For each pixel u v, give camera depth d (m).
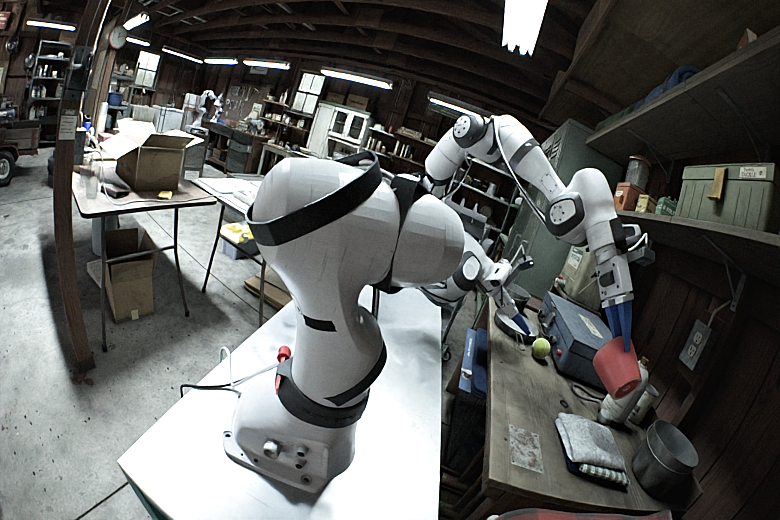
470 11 2.044
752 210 0.241
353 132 4.669
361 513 0.298
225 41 5.469
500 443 0.456
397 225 0.264
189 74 5.231
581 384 0.755
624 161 1.245
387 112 4.552
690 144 0.632
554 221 0.589
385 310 0.898
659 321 0.808
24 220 0.849
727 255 0.369
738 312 0.355
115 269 0.947
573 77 1.337
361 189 0.238
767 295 0.261
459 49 4.034
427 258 0.295
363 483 0.347
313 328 0.275
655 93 0.675
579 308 1.153
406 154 4.289
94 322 0.905
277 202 0.211
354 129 4.657
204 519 0.192
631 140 0.970
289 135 5.147
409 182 0.274
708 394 0.400
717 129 0.439
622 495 0.333
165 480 0.203
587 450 0.405
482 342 1.454
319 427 0.312
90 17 0.333
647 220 0.671
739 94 0.262
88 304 0.954
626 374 0.409
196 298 1.611
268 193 0.216
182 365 1.106
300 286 0.247
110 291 0.999
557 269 1.585
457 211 1.596
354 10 4.426
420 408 0.547
